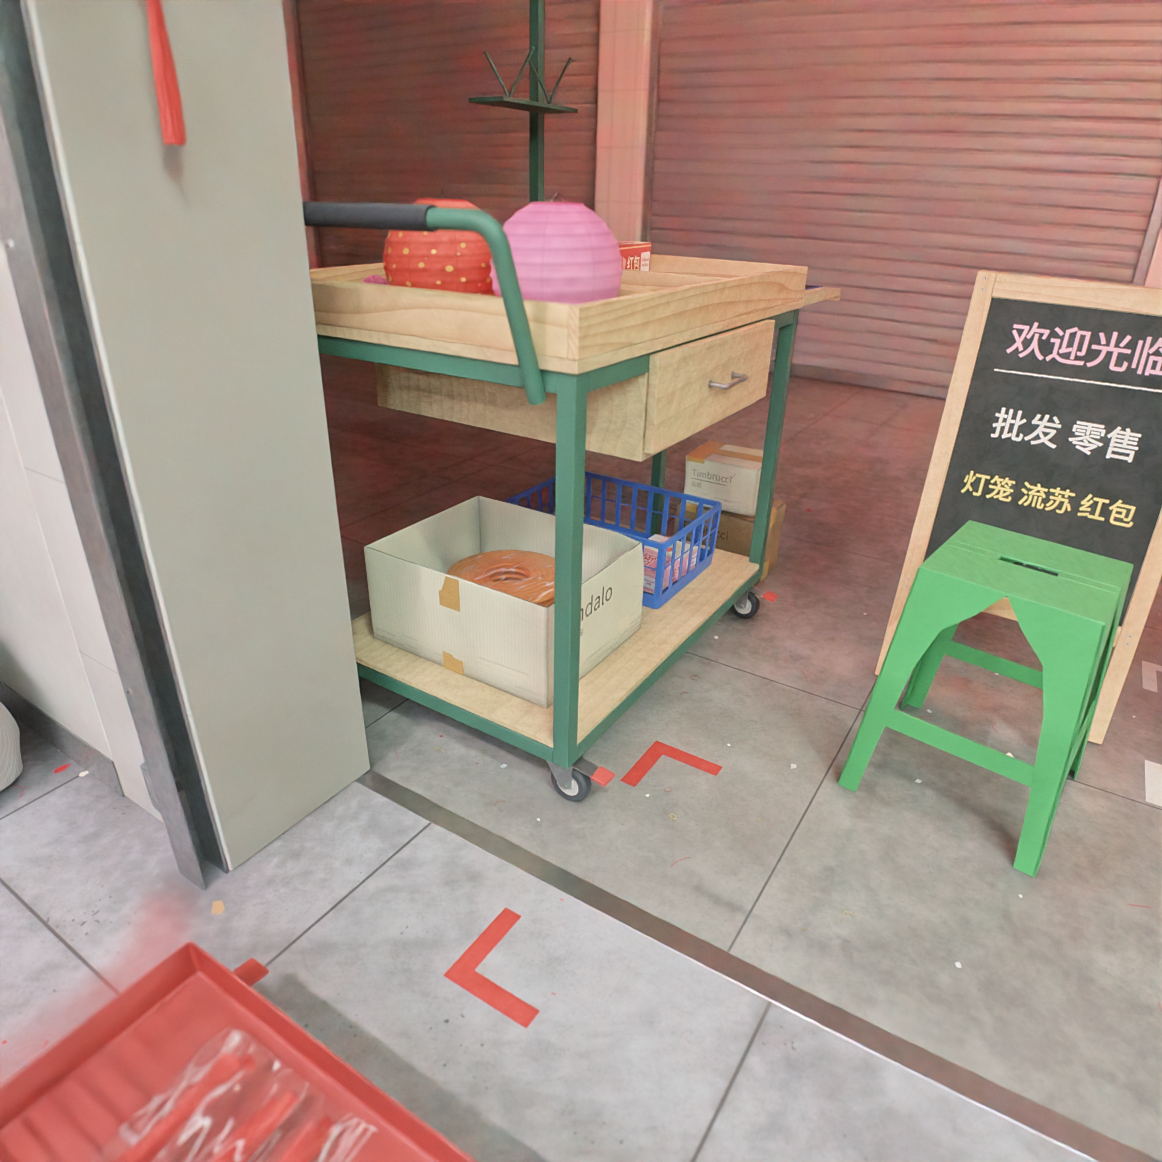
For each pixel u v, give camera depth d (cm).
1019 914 115.7
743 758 147.7
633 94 439.4
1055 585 117.2
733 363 137.8
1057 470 149.4
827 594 209.1
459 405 136.8
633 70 434.2
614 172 463.3
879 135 389.8
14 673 142.4
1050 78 343.4
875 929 113.2
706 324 126.9
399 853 124.3
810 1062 95.1
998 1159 84.6
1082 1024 99.5
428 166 542.0
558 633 117.6
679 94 434.3
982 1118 88.8
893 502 273.6
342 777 135.7
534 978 105.0
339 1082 78.4
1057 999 102.8
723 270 170.2
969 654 150.7
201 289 90.9
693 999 102.7
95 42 73.8
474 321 103.6
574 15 448.3
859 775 138.4
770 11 393.8
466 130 515.4
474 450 313.4
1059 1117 88.6
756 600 192.5
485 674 140.9
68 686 128.2
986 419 154.4
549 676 133.5
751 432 347.9
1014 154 362.8
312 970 104.8
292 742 123.4
